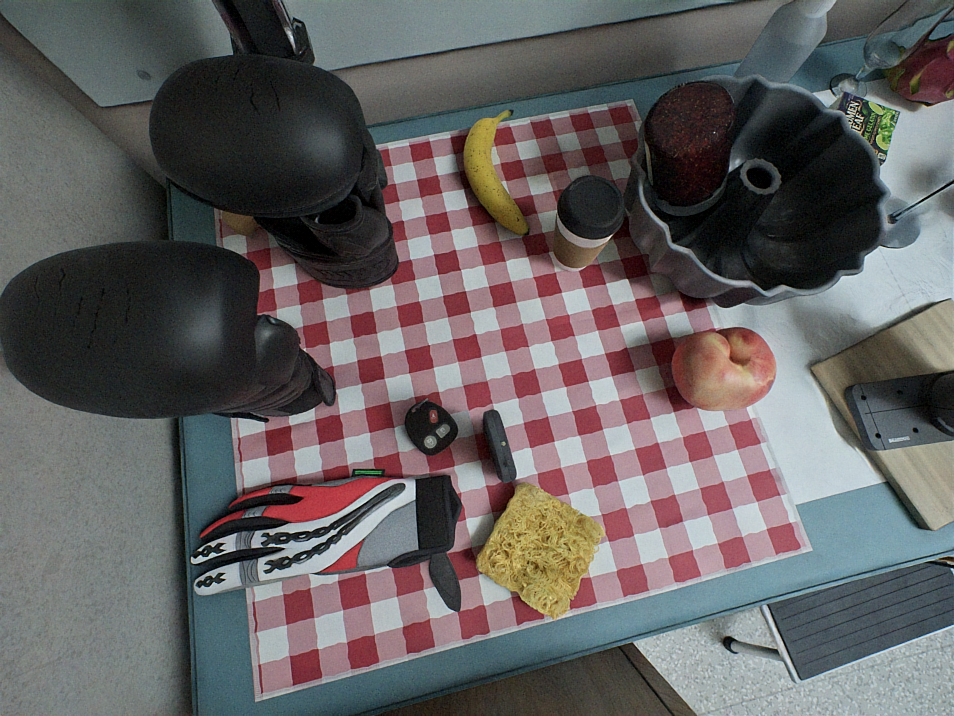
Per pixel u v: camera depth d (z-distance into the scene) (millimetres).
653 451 452
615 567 423
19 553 329
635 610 414
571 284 499
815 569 426
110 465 424
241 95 257
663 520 434
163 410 255
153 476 476
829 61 593
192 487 437
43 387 234
